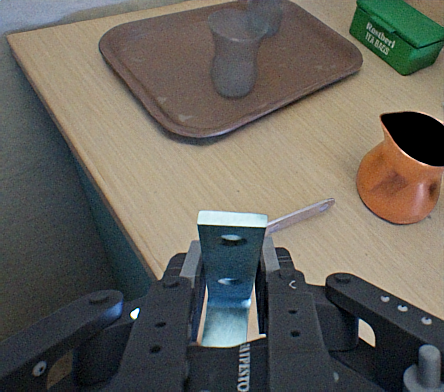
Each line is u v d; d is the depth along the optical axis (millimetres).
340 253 307
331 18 623
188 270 125
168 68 428
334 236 318
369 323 102
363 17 561
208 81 427
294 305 94
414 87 522
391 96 493
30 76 379
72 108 357
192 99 399
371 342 262
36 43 414
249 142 376
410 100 496
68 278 769
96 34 450
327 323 113
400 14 551
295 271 124
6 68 445
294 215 305
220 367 79
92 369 96
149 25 463
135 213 293
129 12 515
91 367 96
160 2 540
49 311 790
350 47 531
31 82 390
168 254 276
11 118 485
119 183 310
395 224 341
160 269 267
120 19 484
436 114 486
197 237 290
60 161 581
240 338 163
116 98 380
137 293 613
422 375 84
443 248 334
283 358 70
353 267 301
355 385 75
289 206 330
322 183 358
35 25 439
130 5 509
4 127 486
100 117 357
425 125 349
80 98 369
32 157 541
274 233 307
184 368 71
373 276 299
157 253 274
